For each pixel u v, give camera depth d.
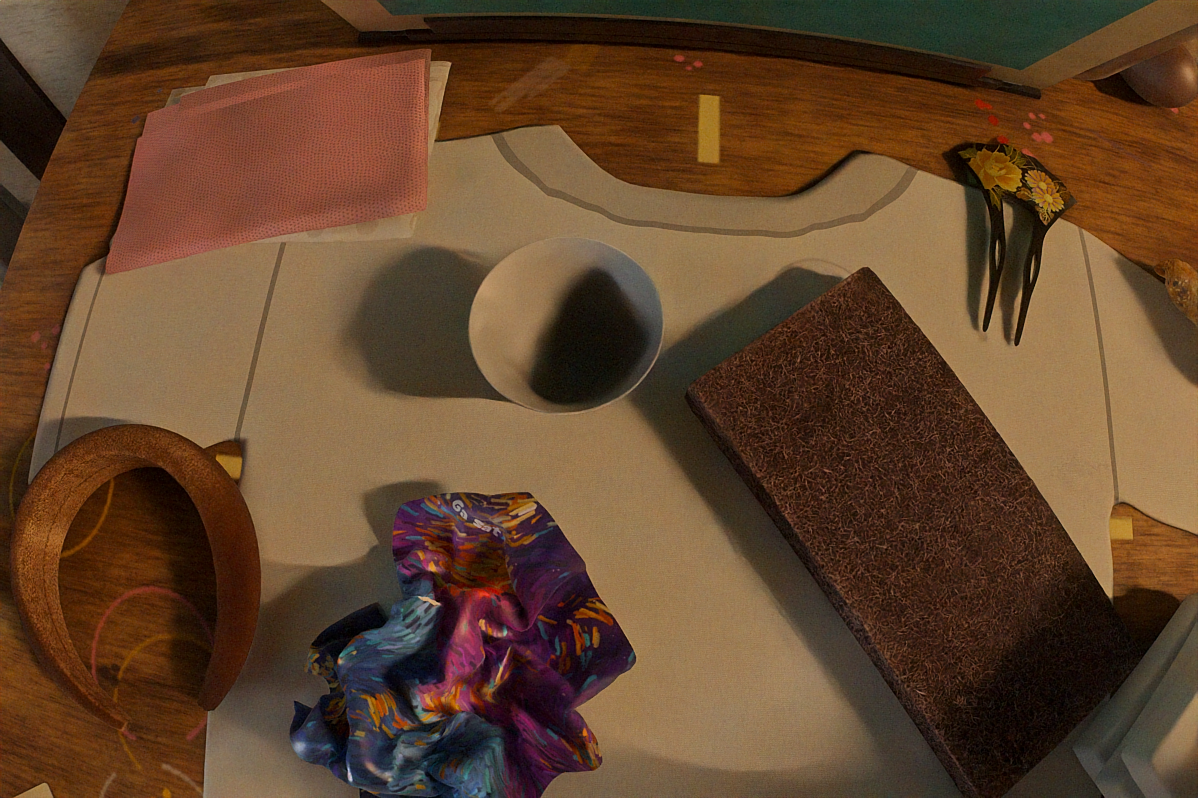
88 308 0.437
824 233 0.437
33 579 0.362
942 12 0.350
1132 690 0.338
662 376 0.415
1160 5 0.261
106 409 0.418
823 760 0.357
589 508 0.396
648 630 0.378
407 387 0.417
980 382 0.410
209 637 0.382
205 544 0.396
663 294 0.428
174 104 0.485
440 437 0.408
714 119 0.464
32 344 0.436
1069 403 0.406
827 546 0.364
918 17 0.365
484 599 0.359
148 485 0.406
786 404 0.385
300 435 0.410
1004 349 0.416
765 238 0.436
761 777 0.356
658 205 0.443
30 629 0.350
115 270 0.434
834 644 0.374
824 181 0.447
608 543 0.391
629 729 0.365
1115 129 0.466
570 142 0.458
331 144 0.456
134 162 0.468
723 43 0.459
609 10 0.420
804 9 0.384
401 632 0.339
